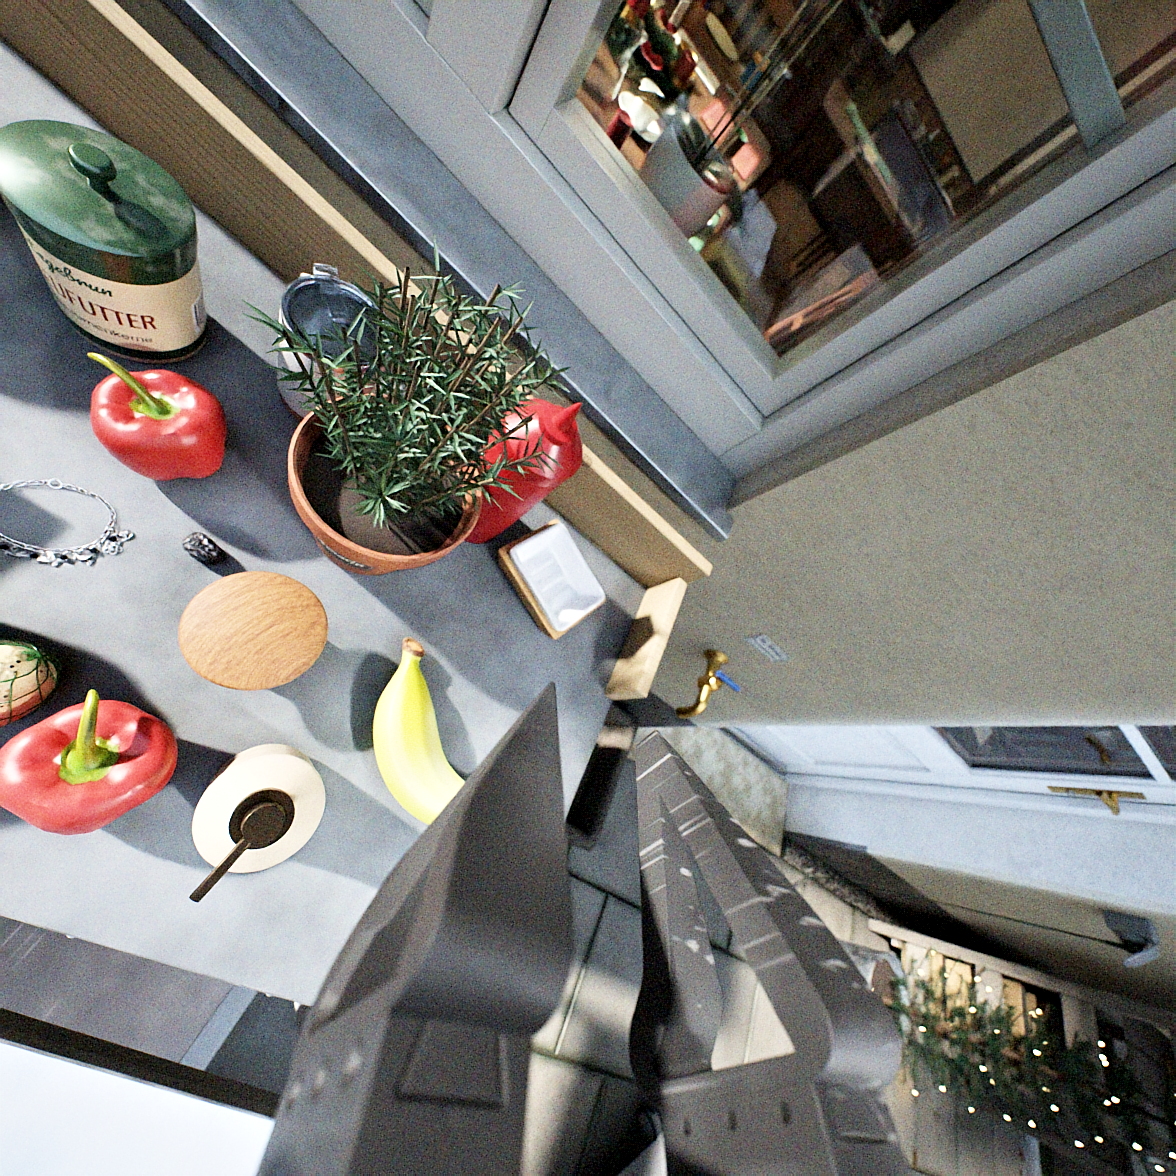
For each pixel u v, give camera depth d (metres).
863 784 1.804
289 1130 0.057
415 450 0.265
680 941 0.108
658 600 0.643
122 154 0.328
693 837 0.113
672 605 0.616
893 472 0.529
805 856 2.034
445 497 0.313
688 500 0.630
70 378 0.378
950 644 0.708
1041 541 0.525
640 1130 1.329
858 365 0.536
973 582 0.603
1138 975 1.611
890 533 0.594
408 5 0.443
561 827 0.078
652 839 0.123
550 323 0.559
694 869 1.669
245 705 0.390
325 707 0.422
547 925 0.060
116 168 0.323
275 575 0.373
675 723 1.434
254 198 0.436
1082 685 0.669
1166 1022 1.448
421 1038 0.051
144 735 0.307
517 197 0.520
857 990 0.085
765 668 0.972
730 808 1.846
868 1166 0.070
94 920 0.315
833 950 0.091
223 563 0.405
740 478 0.702
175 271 0.349
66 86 0.421
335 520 0.367
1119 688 0.647
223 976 0.343
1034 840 1.394
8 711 0.291
